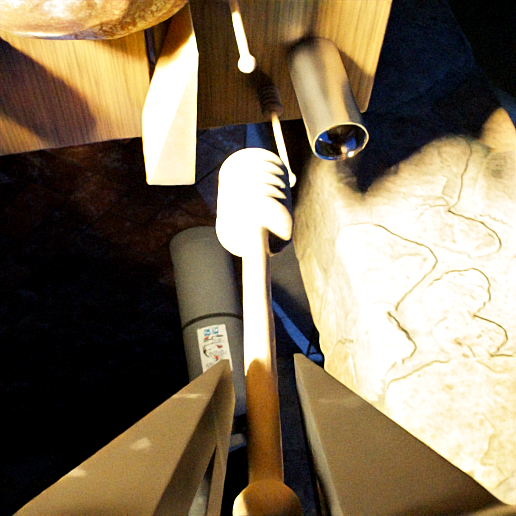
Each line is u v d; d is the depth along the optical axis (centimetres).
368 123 102.8
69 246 214.7
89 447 425.2
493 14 127.6
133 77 56.8
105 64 54.9
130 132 62.9
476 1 130.4
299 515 10.6
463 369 81.6
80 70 54.9
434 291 87.4
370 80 62.5
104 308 257.0
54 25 40.0
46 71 54.2
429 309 86.3
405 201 95.2
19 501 402.3
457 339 83.8
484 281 88.6
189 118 50.5
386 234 92.1
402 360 82.5
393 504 7.5
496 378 81.0
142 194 197.7
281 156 57.5
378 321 84.6
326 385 11.0
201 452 10.2
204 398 10.9
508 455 76.0
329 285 107.1
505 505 6.9
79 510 7.8
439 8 118.2
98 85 56.8
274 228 16.7
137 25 42.4
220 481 11.4
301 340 322.6
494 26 127.8
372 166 98.4
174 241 219.9
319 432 9.4
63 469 416.5
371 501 7.6
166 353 306.8
